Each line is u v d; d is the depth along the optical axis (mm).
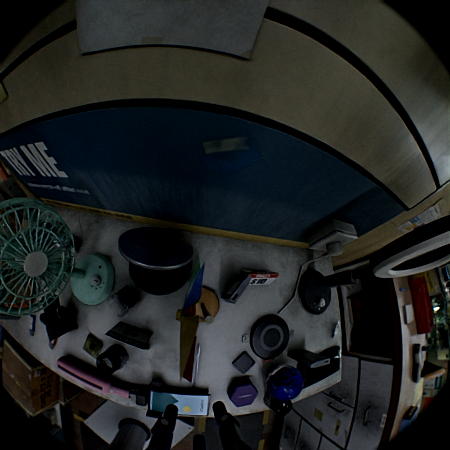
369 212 189
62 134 96
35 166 128
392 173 105
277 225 265
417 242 67
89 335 153
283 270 319
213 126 113
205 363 186
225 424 53
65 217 259
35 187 183
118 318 194
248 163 149
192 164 156
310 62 51
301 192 178
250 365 190
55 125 82
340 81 55
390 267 109
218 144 131
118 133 114
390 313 433
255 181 172
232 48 52
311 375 177
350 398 208
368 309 495
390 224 233
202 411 120
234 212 239
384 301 506
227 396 152
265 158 140
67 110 82
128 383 130
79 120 89
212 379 170
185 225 298
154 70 64
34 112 53
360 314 475
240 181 175
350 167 124
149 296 233
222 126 113
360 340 393
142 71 63
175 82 75
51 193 209
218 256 308
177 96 85
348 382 273
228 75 70
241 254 321
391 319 409
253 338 218
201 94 84
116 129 109
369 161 105
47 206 105
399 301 259
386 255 108
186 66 64
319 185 161
